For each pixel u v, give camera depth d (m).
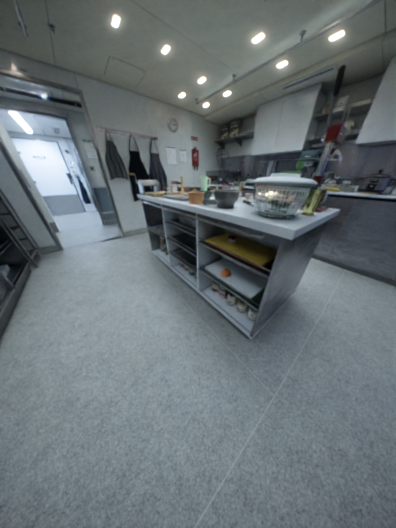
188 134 2.712
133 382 0.772
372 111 1.422
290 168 2.429
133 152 2.275
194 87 1.887
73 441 0.580
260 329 0.990
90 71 1.584
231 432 0.617
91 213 4.757
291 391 0.746
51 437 0.587
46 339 0.967
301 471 0.526
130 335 1.015
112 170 2.179
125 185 2.421
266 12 1.003
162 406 0.690
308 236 0.758
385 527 0.428
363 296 1.393
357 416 0.658
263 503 0.469
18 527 0.419
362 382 0.777
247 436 0.607
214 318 1.158
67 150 4.030
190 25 1.104
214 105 2.347
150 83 1.807
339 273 1.754
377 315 1.188
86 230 3.124
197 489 0.492
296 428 0.627
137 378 0.789
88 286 1.472
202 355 0.907
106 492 0.481
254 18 1.045
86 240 2.601
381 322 1.126
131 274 1.675
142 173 2.469
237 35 1.179
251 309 0.994
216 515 0.450
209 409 0.684
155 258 2.024
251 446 0.582
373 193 1.463
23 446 0.561
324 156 0.689
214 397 0.724
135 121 2.139
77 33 1.155
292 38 1.188
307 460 0.549
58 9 0.979
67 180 4.269
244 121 2.731
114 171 2.209
